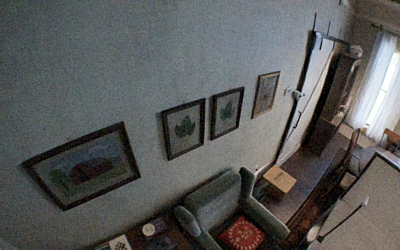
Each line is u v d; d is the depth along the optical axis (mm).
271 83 1426
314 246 1067
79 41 497
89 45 530
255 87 1317
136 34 621
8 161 474
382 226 992
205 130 1210
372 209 1096
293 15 1148
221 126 1290
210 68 955
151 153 1012
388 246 837
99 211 969
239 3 816
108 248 1050
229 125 1348
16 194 543
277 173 2399
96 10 472
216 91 1080
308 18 1306
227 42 925
